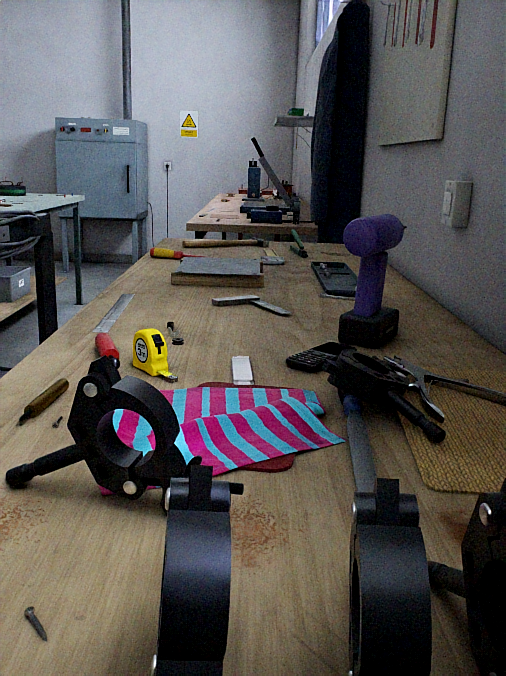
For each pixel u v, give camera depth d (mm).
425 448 670
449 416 758
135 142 6322
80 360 927
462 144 1296
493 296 1104
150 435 643
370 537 319
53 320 1484
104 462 527
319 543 501
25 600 426
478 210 1192
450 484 595
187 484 346
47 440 665
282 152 7014
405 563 307
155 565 467
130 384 520
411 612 295
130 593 436
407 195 1745
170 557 310
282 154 7019
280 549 492
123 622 409
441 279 1409
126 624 407
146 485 531
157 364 869
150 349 860
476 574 359
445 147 1411
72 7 6638
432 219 1495
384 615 296
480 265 1172
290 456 639
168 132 6964
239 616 418
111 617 413
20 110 6910
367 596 299
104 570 460
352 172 2468
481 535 353
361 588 301
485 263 1147
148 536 503
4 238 1256
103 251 7312
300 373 904
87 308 1243
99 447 524
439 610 430
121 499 556
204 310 1260
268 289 1489
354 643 340
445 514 549
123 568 463
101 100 6880
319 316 1244
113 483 530
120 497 559
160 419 509
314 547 496
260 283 1504
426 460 642
